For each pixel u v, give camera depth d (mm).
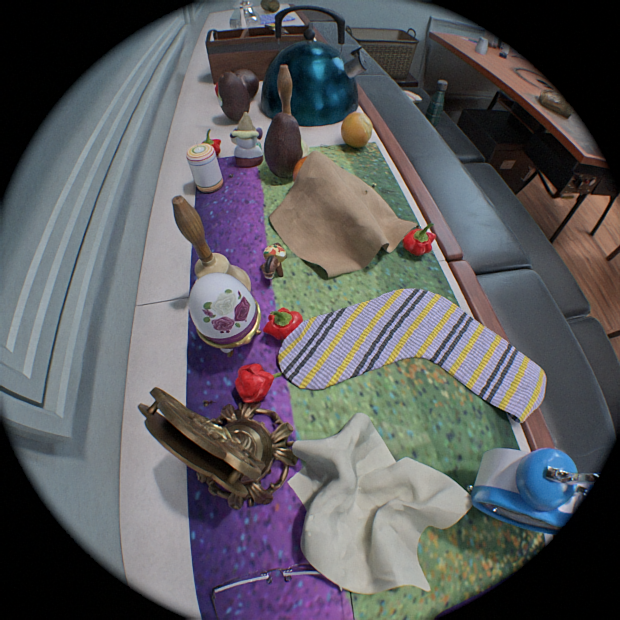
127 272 388
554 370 395
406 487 269
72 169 280
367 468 293
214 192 510
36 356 198
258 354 359
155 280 417
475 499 222
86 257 271
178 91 727
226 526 269
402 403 330
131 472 292
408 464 270
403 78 1668
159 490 284
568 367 398
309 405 329
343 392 336
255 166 547
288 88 457
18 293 198
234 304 272
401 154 567
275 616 227
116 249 365
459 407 327
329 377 340
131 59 424
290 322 347
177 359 357
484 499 208
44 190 234
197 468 137
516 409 305
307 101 582
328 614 229
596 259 1579
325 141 593
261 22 1102
